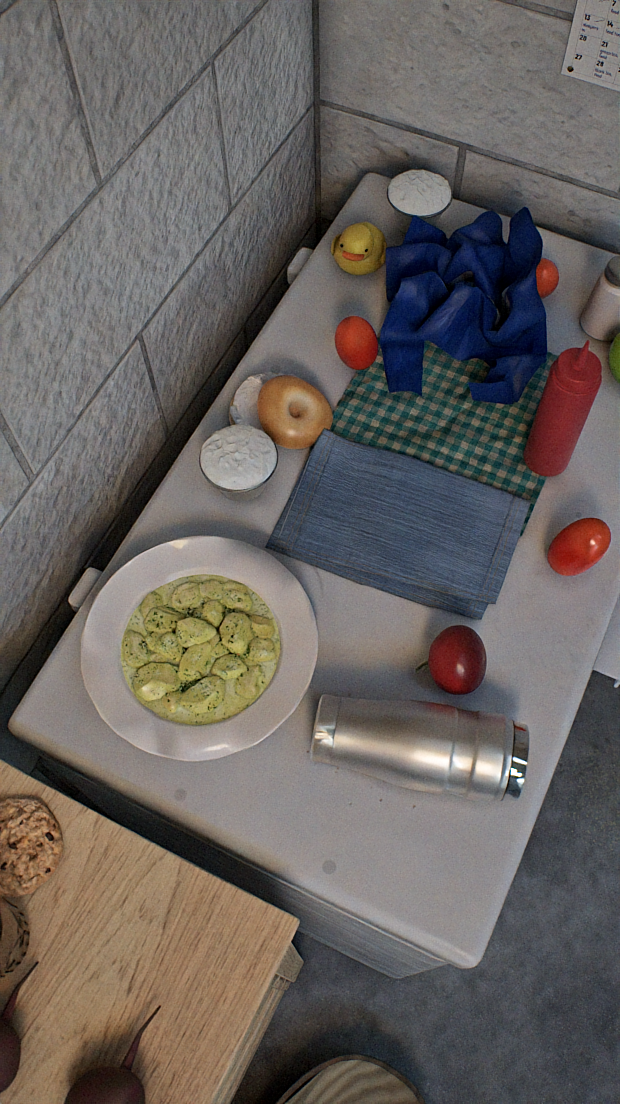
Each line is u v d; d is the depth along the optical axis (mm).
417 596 973
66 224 864
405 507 1021
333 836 862
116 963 766
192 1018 745
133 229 975
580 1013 1526
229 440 987
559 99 1106
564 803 1698
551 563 965
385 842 859
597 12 988
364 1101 1413
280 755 900
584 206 1222
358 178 1368
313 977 1565
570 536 940
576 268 1192
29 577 1067
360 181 1281
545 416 956
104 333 1007
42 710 924
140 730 878
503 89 1130
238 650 919
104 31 788
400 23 1117
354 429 1074
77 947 772
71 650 954
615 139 1115
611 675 952
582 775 1722
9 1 671
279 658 919
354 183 1381
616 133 1108
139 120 899
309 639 918
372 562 990
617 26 991
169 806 879
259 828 867
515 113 1152
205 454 986
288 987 1557
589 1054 1495
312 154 1351
